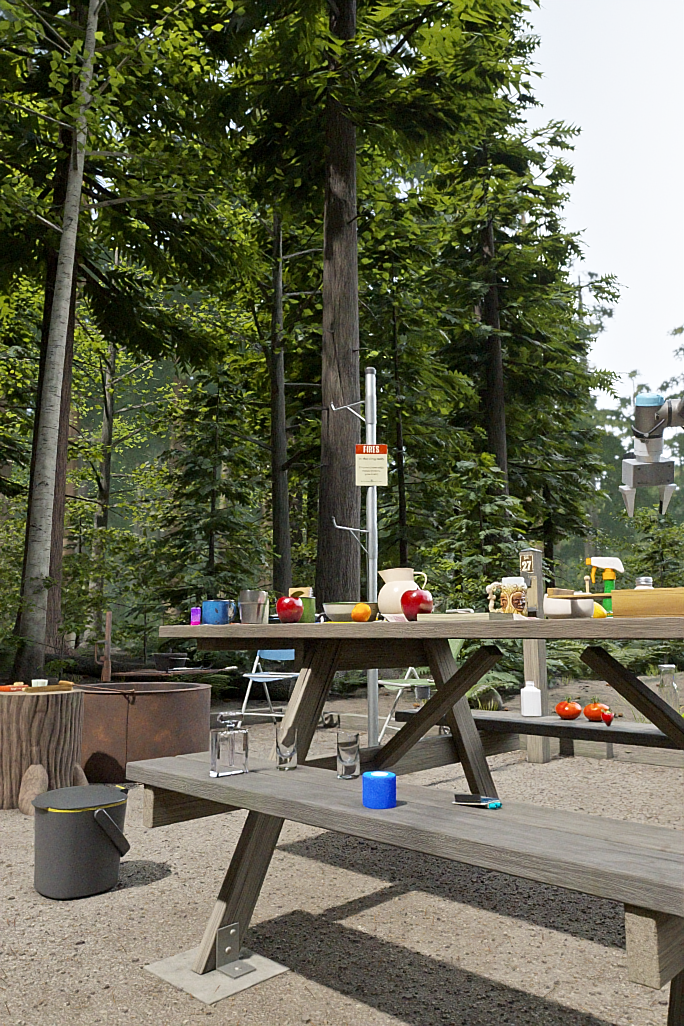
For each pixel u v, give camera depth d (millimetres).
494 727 2484
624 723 2385
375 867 2330
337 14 10683
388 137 11198
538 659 4300
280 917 1917
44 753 3194
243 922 1674
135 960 1655
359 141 12427
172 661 4777
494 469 8112
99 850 2088
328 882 2189
